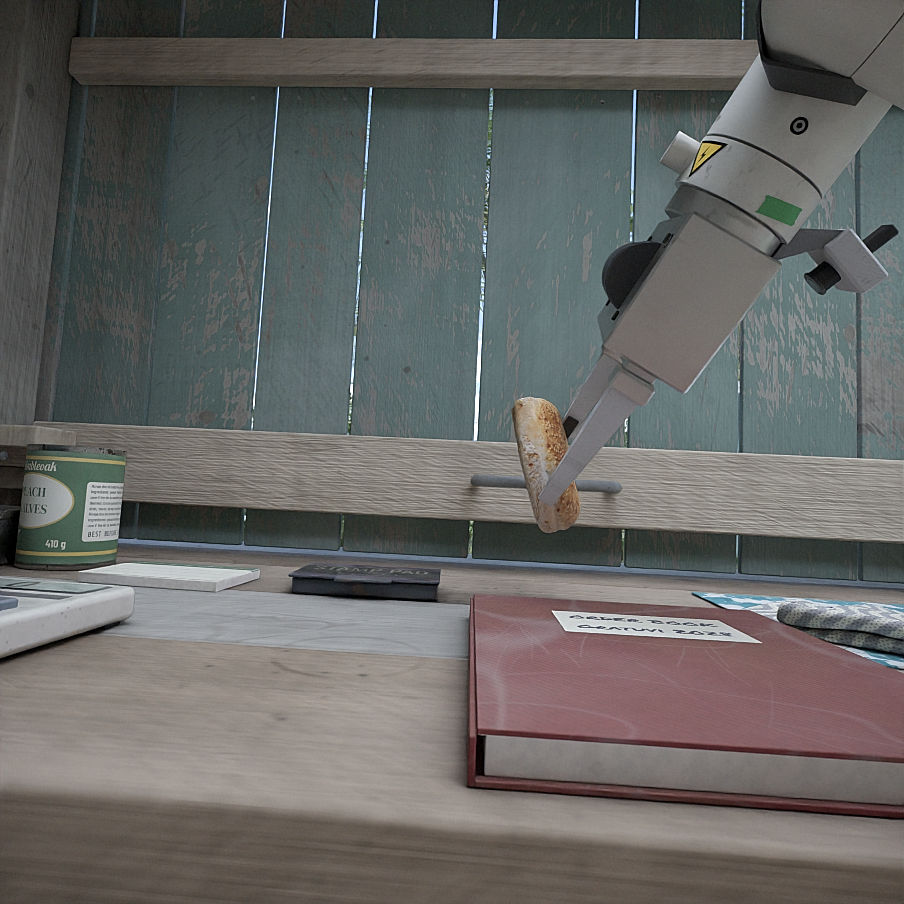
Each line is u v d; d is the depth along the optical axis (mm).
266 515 696
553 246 703
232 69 717
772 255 352
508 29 730
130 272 731
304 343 711
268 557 664
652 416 680
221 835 150
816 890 141
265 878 148
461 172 718
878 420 665
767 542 660
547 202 708
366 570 486
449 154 720
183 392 714
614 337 329
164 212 740
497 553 677
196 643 296
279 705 218
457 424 692
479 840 146
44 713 200
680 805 160
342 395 703
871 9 235
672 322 320
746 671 236
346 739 192
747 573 659
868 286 337
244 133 737
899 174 687
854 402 668
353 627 348
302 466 676
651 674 225
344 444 675
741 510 644
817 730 176
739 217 326
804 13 249
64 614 279
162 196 737
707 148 333
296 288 717
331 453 675
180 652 279
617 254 346
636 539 669
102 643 288
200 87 746
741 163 318
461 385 696
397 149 725
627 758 165
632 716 180
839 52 255
